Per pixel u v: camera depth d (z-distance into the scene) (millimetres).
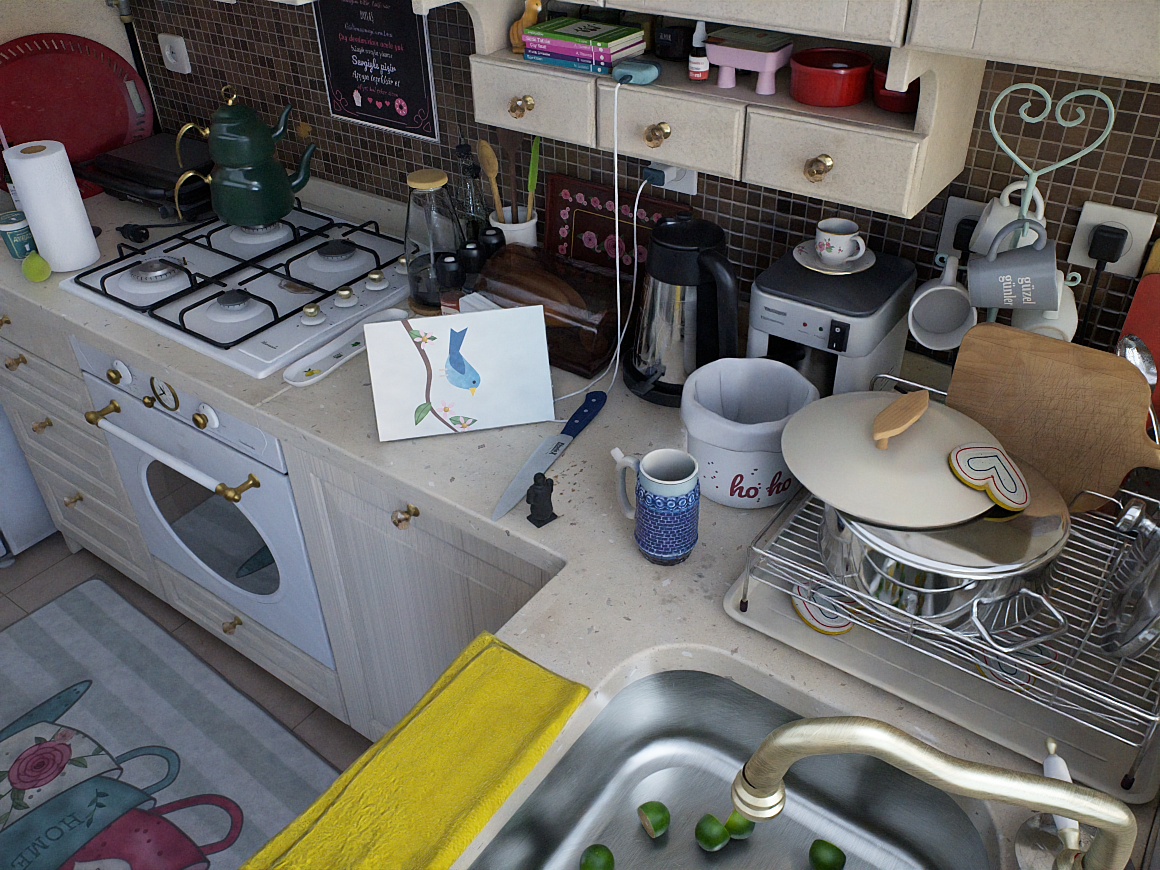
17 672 2243
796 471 1077
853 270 1327
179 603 2221
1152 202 1192
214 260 1919
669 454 1169
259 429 1574
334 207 2107
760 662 1067
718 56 1259
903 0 932
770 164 1246
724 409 1349
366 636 1725
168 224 2062
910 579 985
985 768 565
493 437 1421
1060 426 1122
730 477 1247
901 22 944
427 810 923
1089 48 858
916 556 979
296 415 1478
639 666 1091
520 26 1441
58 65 2130
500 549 1331
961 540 995
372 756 974
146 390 1757
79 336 1754
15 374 2119
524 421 1440
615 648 1088
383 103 1884
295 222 2062
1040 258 1120
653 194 1622
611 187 1652
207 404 1638
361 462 1387
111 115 2240
